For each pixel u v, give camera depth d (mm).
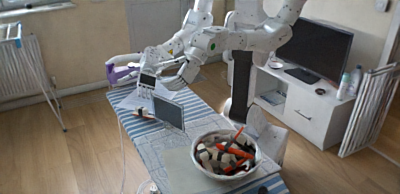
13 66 2601
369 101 2031
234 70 1522
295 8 1160
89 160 2207
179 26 3703
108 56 3128
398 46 1934
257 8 1286
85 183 2002
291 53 2540
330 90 2270
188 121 1132
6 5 2539
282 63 2745
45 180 2016
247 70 1479
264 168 906
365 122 2165
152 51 1289
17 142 2383
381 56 2014
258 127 1797
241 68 1492
